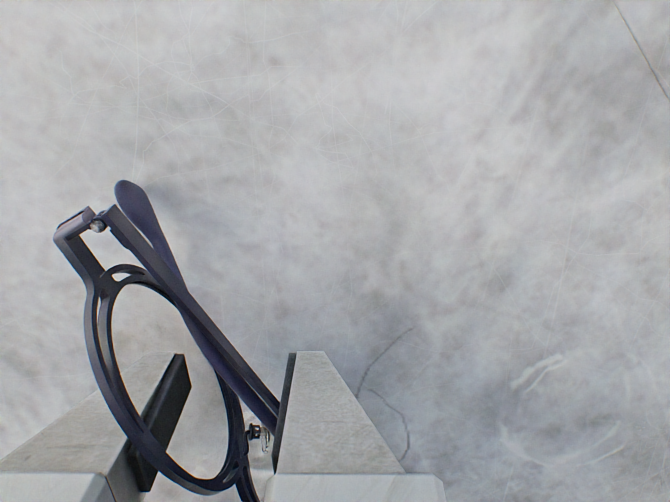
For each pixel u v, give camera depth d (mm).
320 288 122
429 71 105
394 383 136
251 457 140
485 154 113
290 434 86
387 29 100
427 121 109
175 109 102
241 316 122
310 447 83
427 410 142
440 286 126
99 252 111
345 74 103
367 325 128
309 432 86
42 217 107
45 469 81
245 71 100
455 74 106
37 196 105
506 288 128
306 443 84
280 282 120
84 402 96
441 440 147
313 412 91
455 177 115
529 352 138
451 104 108
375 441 84
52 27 93
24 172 103
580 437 153
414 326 130
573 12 104
